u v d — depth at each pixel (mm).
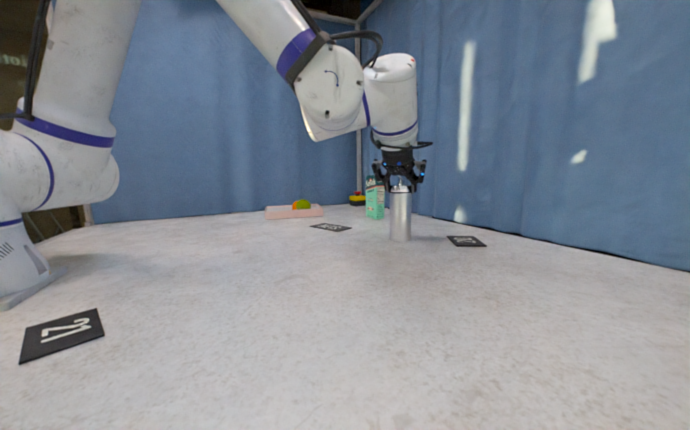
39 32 486
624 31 569
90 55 547
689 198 502
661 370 274
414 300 431
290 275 549
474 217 945
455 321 370
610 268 537
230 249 745
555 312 385
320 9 1550
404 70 496
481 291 456
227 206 1401
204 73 1270
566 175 681
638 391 250
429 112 1093
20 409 249
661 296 422
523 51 752
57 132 551
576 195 668
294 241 810
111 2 535
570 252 639
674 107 511
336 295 456
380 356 306
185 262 647
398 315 389
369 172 1560
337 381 272
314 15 1379
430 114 1092
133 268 616
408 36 1157
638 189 571
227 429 224
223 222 1149
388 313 395
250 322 382
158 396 260
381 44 463
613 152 606
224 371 290
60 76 540
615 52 583
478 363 291
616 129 597
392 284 493
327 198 1607
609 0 582
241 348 327
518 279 499
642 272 514
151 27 1162
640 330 339
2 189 470
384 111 542
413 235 840
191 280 538
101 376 288
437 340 331
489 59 844
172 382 276
